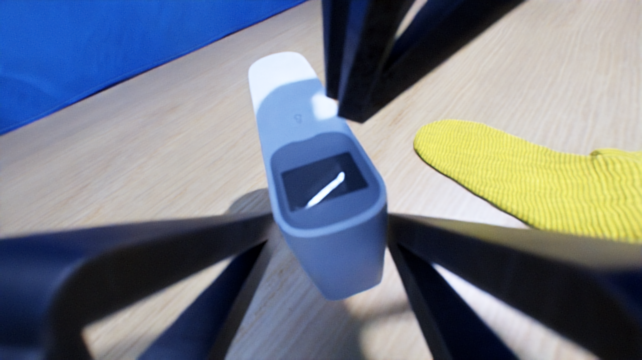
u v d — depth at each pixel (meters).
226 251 0.058
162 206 0.217
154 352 0.053
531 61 0.260
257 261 0.076
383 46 0.053
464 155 0.184
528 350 0.104
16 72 0.420
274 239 0.091
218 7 0.603
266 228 0.082
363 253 0.075
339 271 0.078
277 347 0.124
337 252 0.072
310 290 0.140
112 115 0.397
